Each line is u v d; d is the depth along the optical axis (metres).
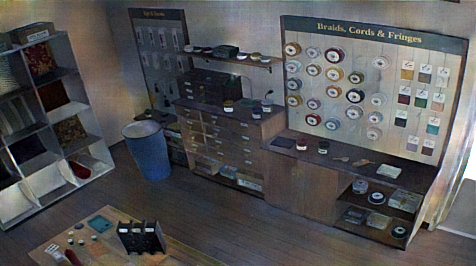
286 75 3.125
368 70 2.666
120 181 4.288
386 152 2.963
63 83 4.009
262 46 3.183
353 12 2.538
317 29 2.714
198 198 3.922
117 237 2.332
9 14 3.272
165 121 4.250
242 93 3.579
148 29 3.787
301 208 3.381
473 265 2.692
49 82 3.451
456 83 2.307
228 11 3.171
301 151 3.109
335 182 2.961
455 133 2.568
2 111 3.325
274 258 3.114
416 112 2.614
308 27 2.749
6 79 3.216
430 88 2.447
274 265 3.044
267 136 3.314
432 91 2.450
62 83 4.002
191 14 3.430
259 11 2.994
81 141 4.121
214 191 4.005
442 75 2.317
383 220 3.105
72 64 3.662
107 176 4.394
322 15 2.695
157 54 3.948
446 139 2.565
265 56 3.034
